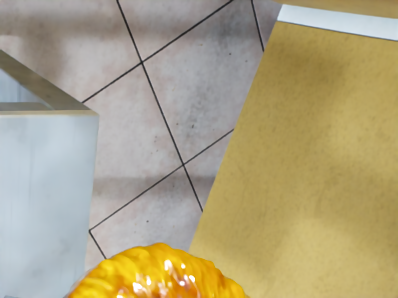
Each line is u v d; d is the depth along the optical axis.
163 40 1.266
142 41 1.245
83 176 0.513
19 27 1.119
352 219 0.926
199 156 1.455
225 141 1.470
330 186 0.967
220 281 0.110
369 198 0.904
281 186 1.059
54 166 0.496
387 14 0.868
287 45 1.079
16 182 0.487
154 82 1.302
